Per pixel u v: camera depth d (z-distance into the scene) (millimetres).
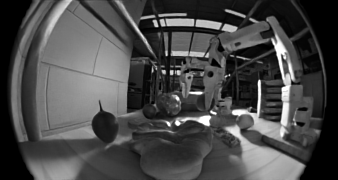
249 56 4188
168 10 2309
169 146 84
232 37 139
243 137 144
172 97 355
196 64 365
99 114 119
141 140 107
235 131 188
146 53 5988
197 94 548
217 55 170
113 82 505
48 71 113
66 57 182
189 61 356
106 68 431
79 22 186
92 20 249
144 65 3325
